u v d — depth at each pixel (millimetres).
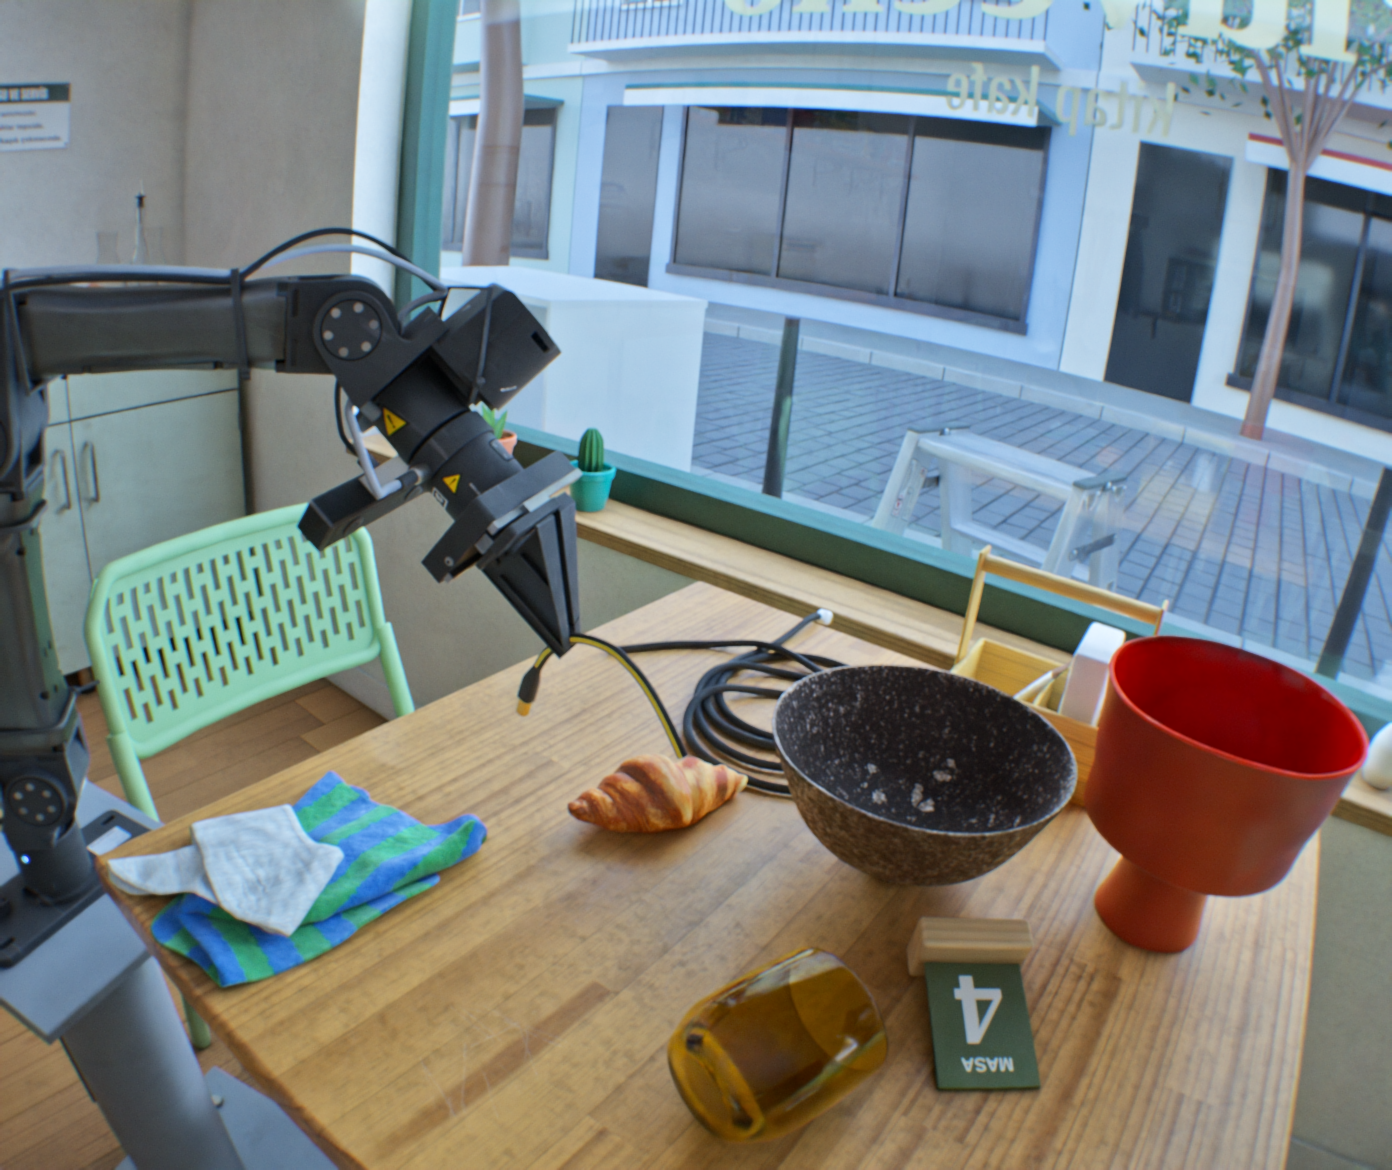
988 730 627
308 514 574
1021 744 604
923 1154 387
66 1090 998
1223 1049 442
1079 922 552
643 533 1454
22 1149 888
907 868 502
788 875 587
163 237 2100
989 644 788
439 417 554
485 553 549
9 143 1650
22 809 528
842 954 521
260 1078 399
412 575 1841
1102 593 670
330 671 1171
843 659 887
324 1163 993
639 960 504
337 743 1935
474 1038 436
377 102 1603
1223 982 494
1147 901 523
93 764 1715
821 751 627
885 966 512
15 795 522
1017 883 589
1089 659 656
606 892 557
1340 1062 943
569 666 825
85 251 1929
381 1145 365
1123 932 534
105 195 1917
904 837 481
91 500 1793
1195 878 458
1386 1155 913
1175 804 452
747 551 1422
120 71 1811
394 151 1683
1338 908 917
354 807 595
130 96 1863
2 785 524
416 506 1770
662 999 478
